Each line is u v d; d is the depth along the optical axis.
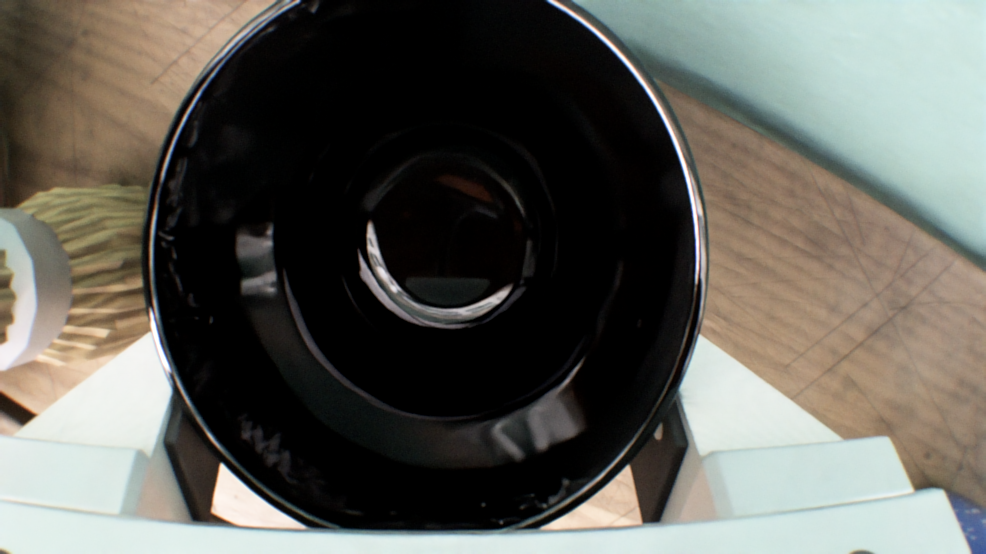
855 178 0.221
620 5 0.177
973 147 0.141
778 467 0.085
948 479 0.209
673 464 0.097
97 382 0.094
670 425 0.097
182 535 0.061
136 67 0.194
